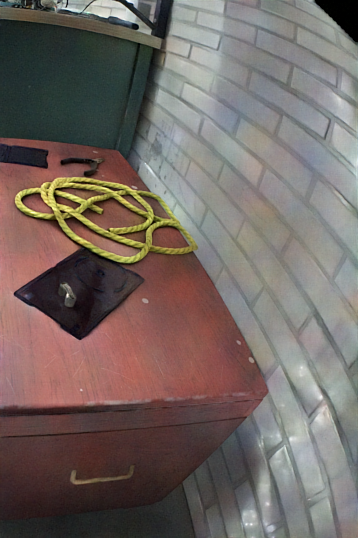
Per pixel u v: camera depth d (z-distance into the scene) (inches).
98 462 24.38
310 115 14.89
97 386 19.56
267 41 14.88
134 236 28.16
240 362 21.59
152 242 28.01
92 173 33.92
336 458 17.02
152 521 33.66
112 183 32.23
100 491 28.76
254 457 25.73
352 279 15.51
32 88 35.45
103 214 29.57
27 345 20.71
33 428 20.13
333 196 15.62
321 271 18.35
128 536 32.72
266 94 18.47
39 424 19.88
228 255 28.44
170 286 25.01
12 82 34.76
